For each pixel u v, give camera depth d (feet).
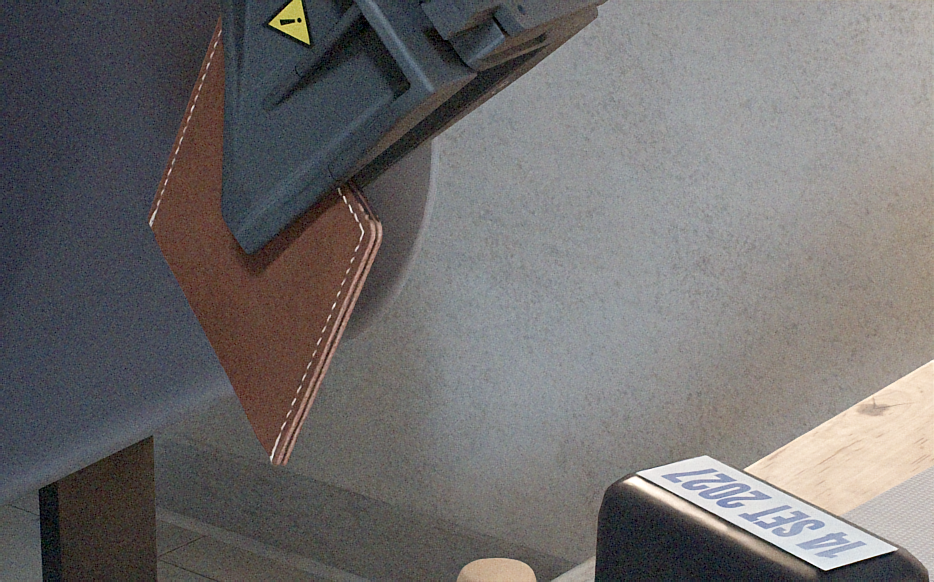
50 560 2.848
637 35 6.065
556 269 6.411
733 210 6.009
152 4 2.541
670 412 6.285
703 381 6.194
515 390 6.604
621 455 6.423
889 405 1.671
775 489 0.998
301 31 1.585
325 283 1.644
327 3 1.568
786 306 5.977
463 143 6.510
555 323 6.458
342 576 7.167
